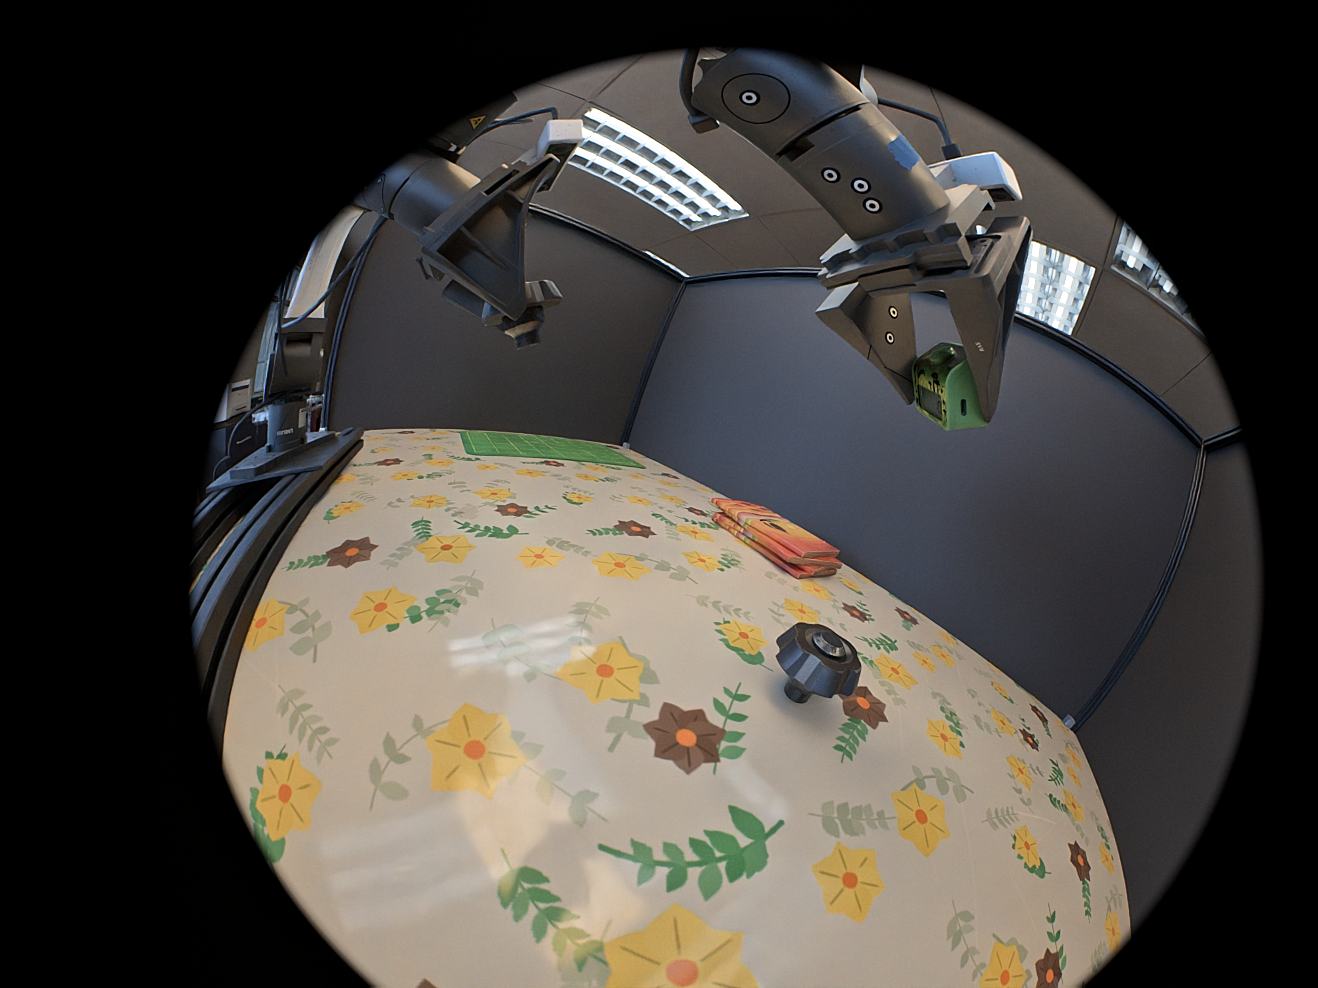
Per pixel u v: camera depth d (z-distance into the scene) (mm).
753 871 98
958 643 469
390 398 377
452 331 406
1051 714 349
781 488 681
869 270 77
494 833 73
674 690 182
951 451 450
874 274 79
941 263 56
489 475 370
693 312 749
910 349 134
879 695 250
